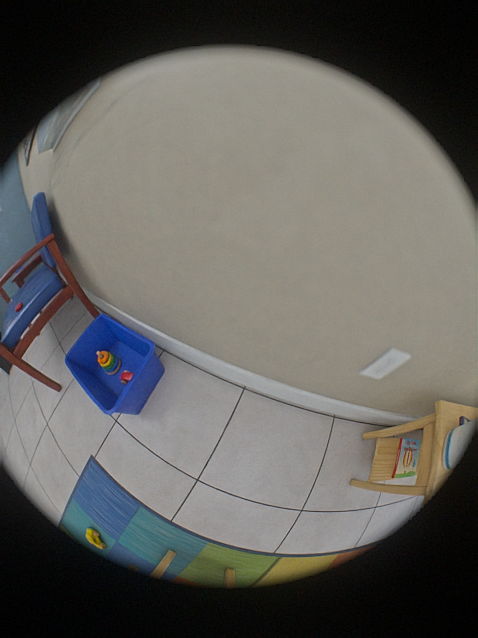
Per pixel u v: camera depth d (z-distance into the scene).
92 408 0.509
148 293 0.447
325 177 0.105
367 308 0.185
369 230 0.119
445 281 0.076
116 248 0.353
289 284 0.229
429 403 0.204
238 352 0.460
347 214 0.122
